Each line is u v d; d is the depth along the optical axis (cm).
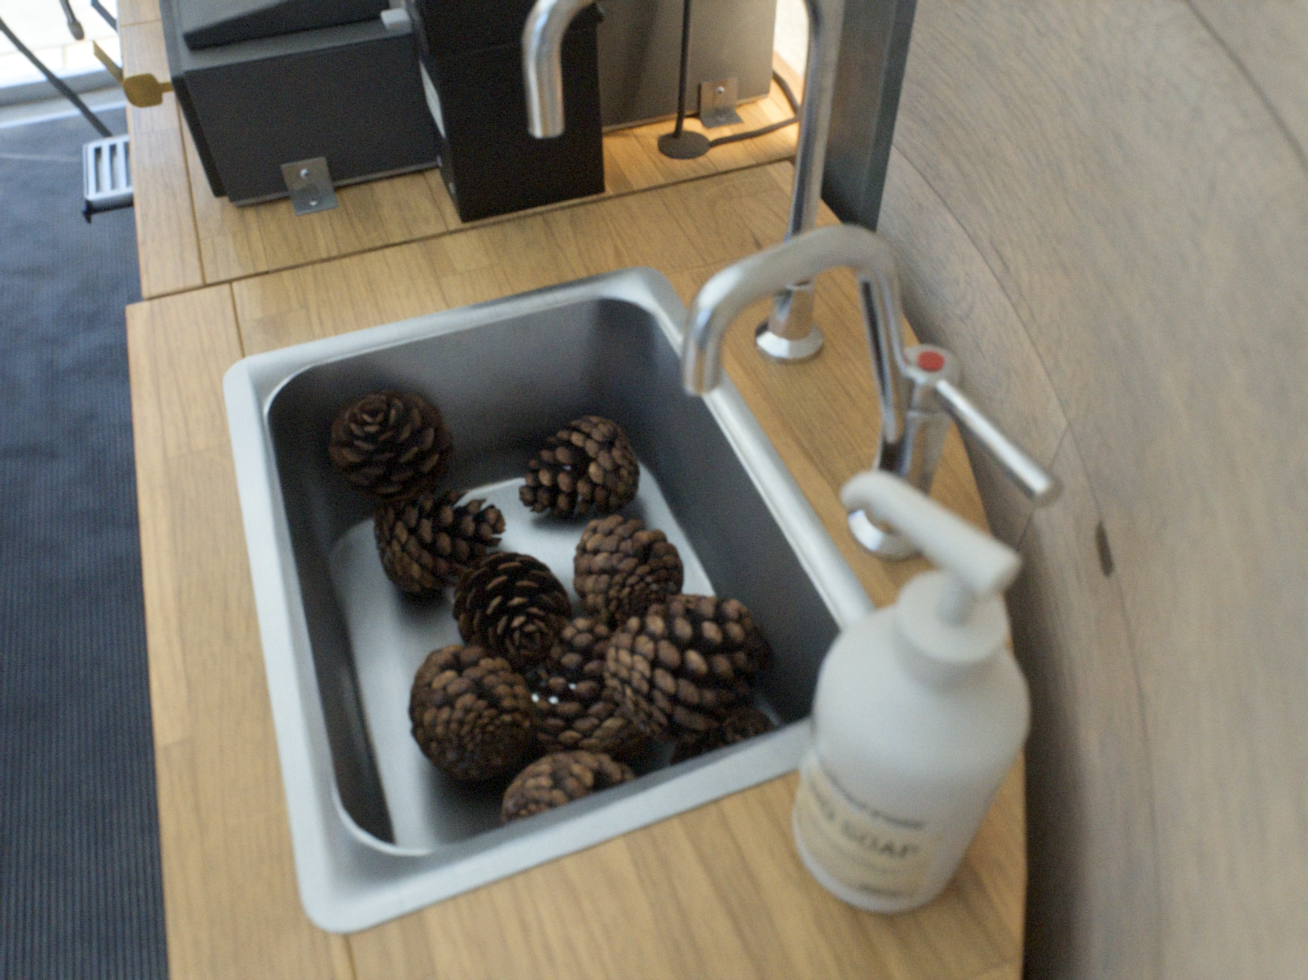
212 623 50.0
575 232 70.9
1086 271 48.8
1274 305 33.3
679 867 42.0
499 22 62.7
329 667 54.1
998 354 60.0
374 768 60.2
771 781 44.4
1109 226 46.4
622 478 68.4
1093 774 45.6
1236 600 33.8
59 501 174.6
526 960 39.6
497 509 68.1
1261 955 27.6
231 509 54.7
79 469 179.2
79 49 379.8
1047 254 52.9
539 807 51.6
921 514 29.6
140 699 149.3
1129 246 44.6
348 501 70.6
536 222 71.7
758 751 45.1
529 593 61.8
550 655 59.3
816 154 53.0
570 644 59.2
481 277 67.7
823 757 35.4
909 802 33.3
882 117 68.8
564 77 66.7
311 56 67.0
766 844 42.6
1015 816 43.3
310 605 53.7
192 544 53.2
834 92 72.9
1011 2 53.1
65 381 194.2
